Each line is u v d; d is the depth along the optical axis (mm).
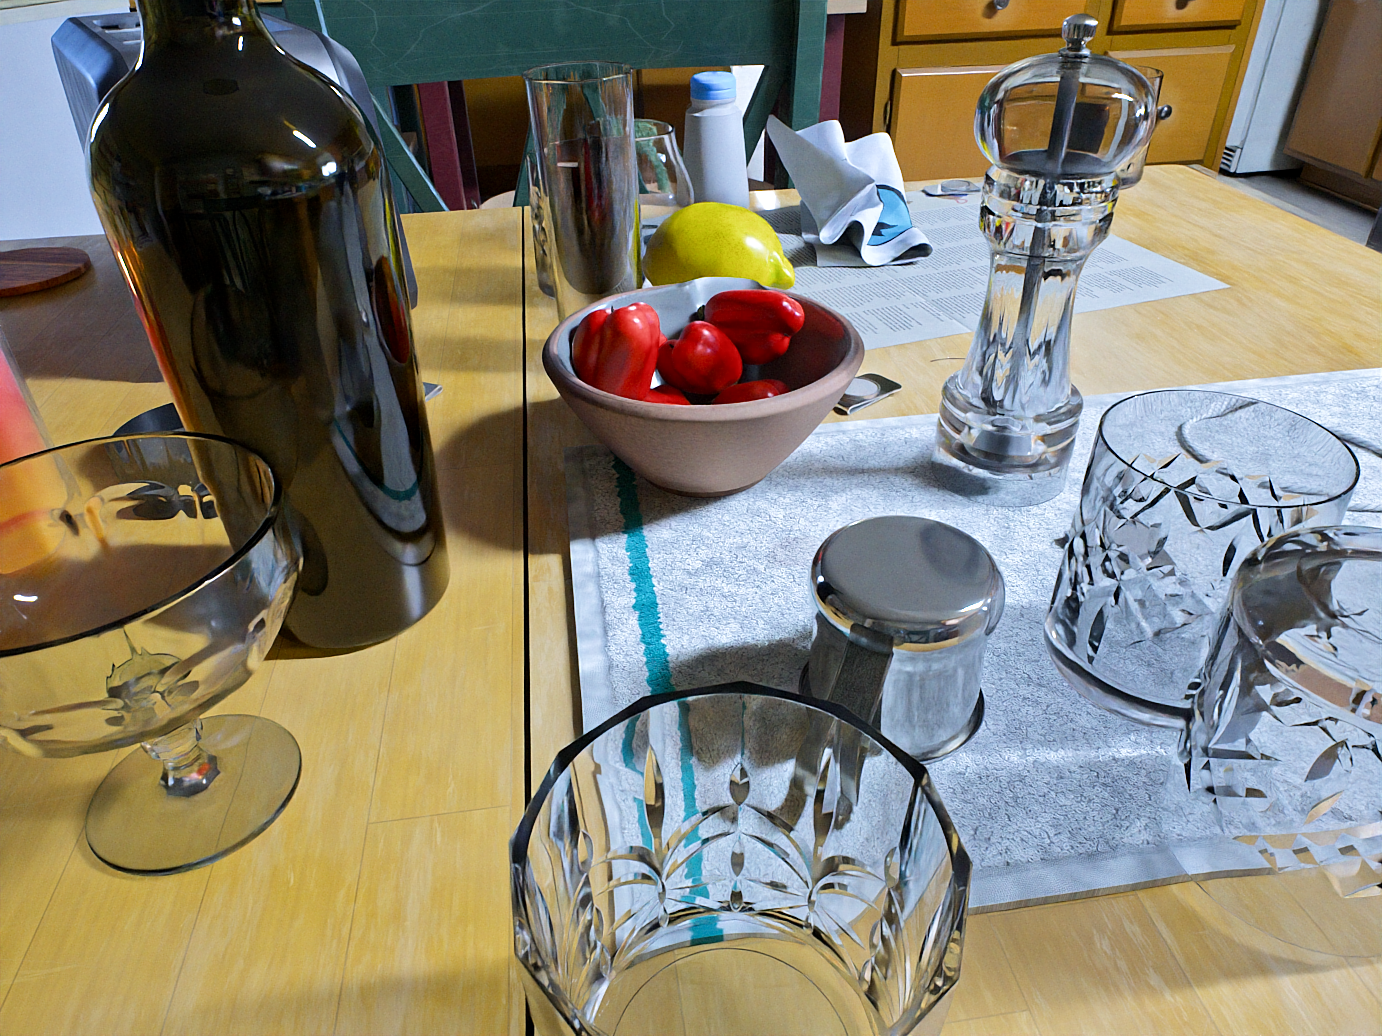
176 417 533
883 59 1962
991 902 279
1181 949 270
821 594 306
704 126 801
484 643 384
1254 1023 253
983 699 342
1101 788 312
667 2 887
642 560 420
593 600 398
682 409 390
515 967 270
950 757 324
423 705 356
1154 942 272
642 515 449
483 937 278
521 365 597
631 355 412
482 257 765
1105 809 305
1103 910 281
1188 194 862
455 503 469
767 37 898
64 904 290
